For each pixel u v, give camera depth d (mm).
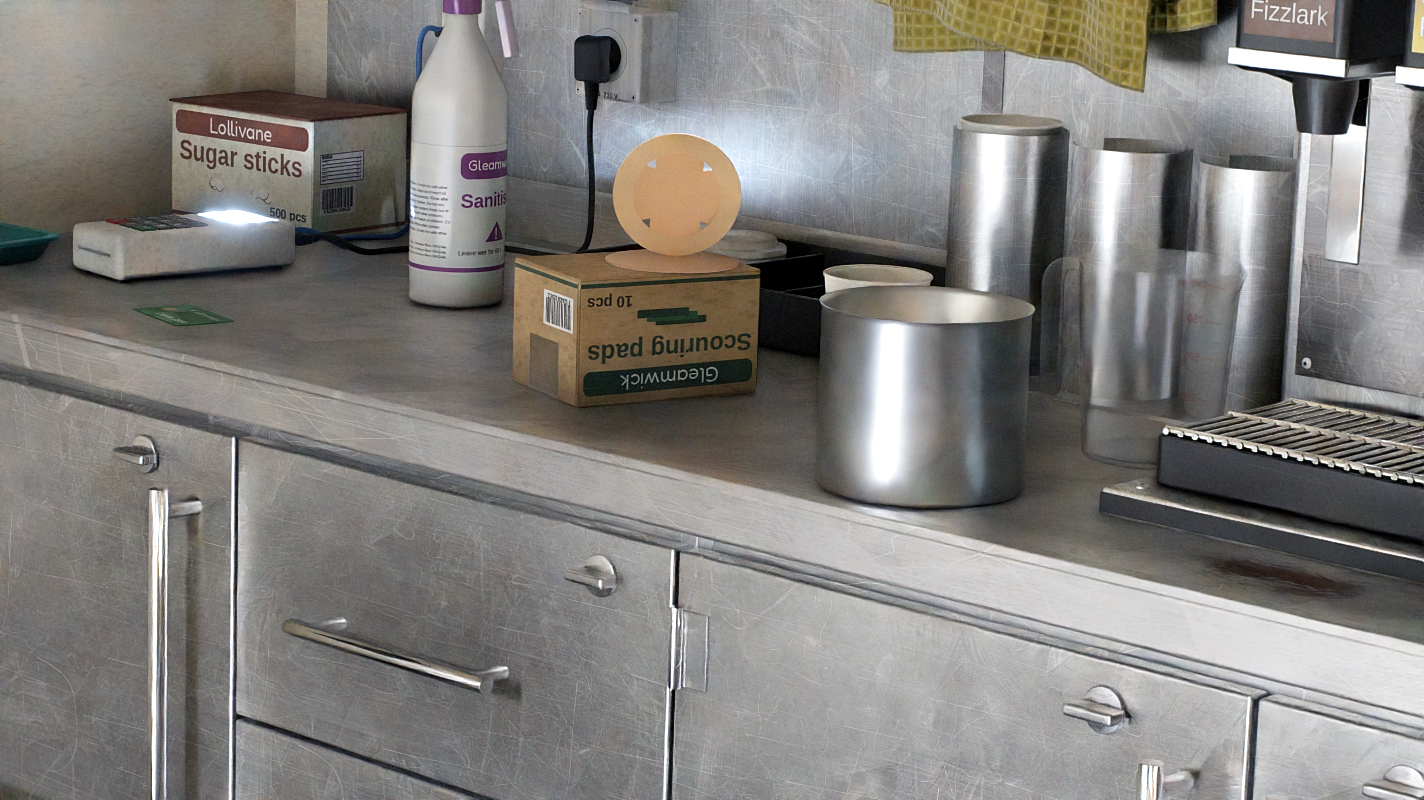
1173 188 2792
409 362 2886
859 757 2447
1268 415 2503
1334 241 2467
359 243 3466
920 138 3172
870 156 3213
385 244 3466
